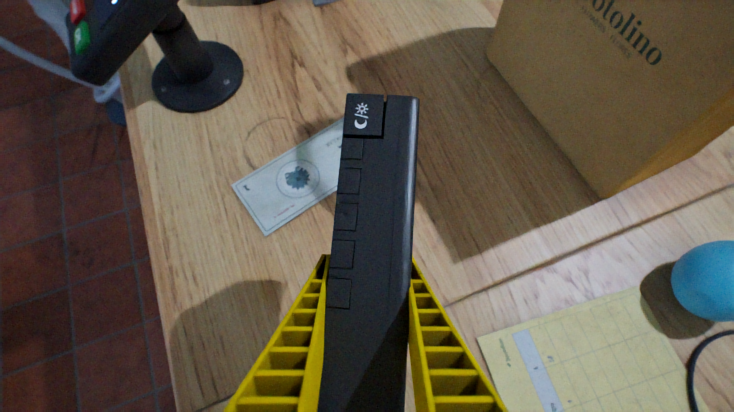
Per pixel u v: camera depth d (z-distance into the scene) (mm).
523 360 322
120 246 1340
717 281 296
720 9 230
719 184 389
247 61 459
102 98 1396
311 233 371
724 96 248
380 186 159
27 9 1809
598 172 371
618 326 333
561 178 393
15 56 1694
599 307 339
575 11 321
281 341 128
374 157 162
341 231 155
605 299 342
